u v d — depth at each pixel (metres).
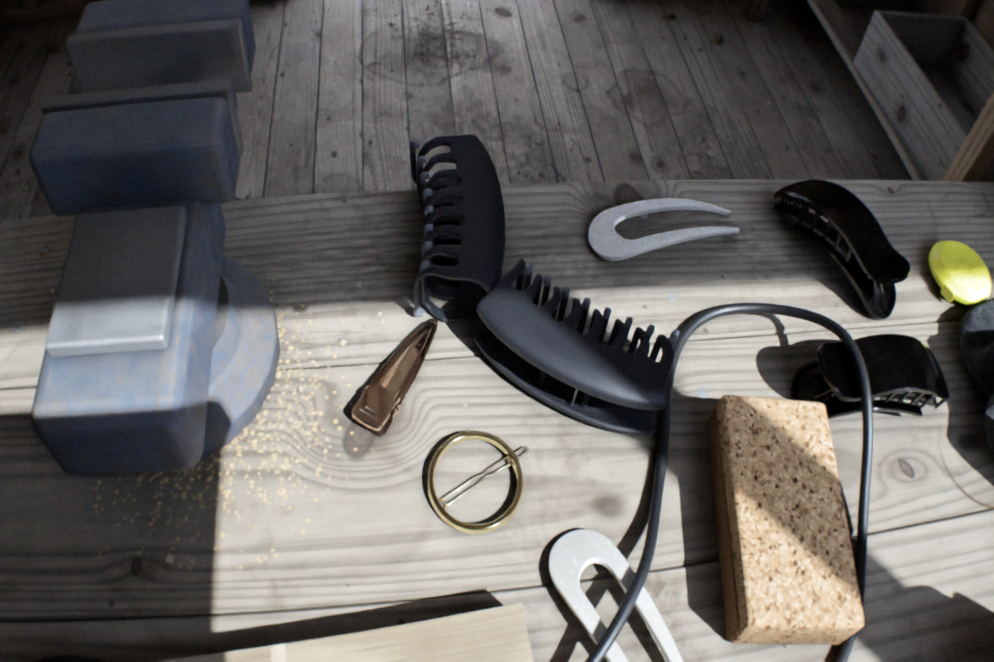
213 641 0.319
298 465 0.370
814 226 0.460
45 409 0.282
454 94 1.901
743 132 1.927
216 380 0.365
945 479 0.394
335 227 0.454
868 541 0.371
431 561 0.350
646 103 1.951
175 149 0.324
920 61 1.803
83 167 0.321
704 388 0.414
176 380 0.298
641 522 0.369
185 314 0.315
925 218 0.510
